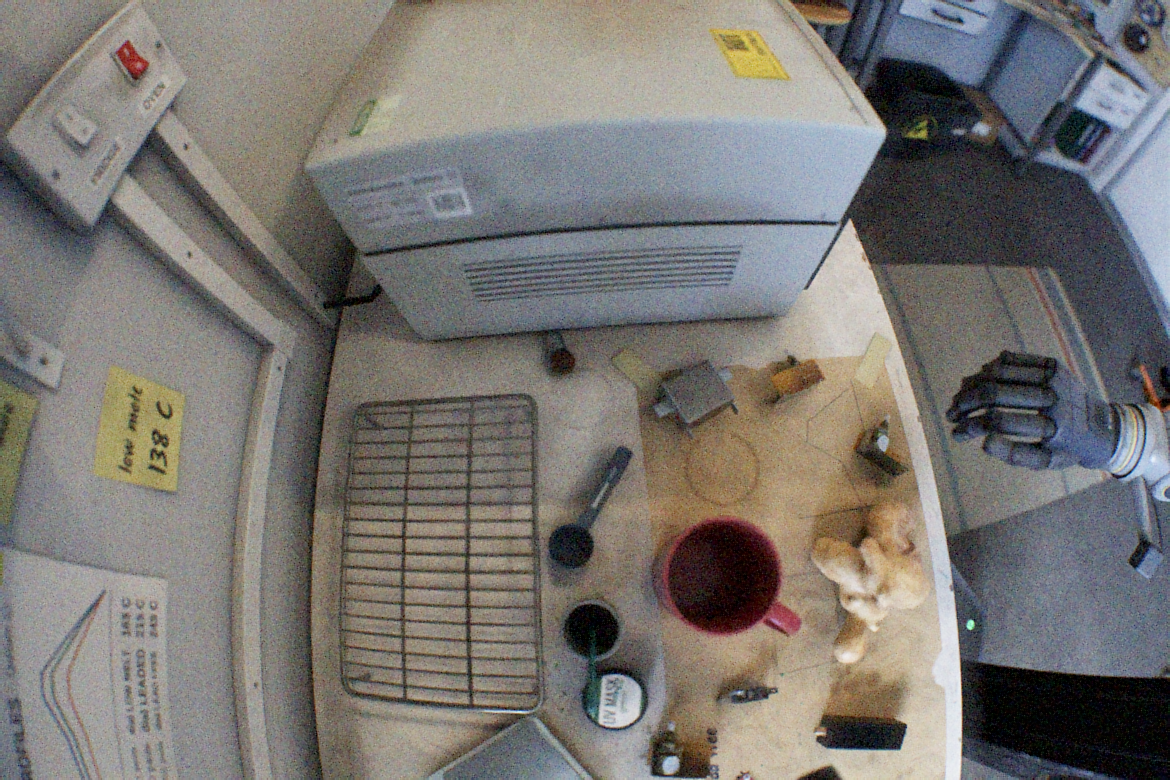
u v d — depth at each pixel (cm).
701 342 46.0
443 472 38.1
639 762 31.6
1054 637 91.9
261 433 34.2
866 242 146.8
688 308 43.2
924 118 141.1
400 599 37.3
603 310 42.7
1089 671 84.3
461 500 40.7
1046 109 138.8
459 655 35.5
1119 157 140.5
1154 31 79.4
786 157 26.2
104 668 14.6
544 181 27.7
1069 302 137.5
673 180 28.2
